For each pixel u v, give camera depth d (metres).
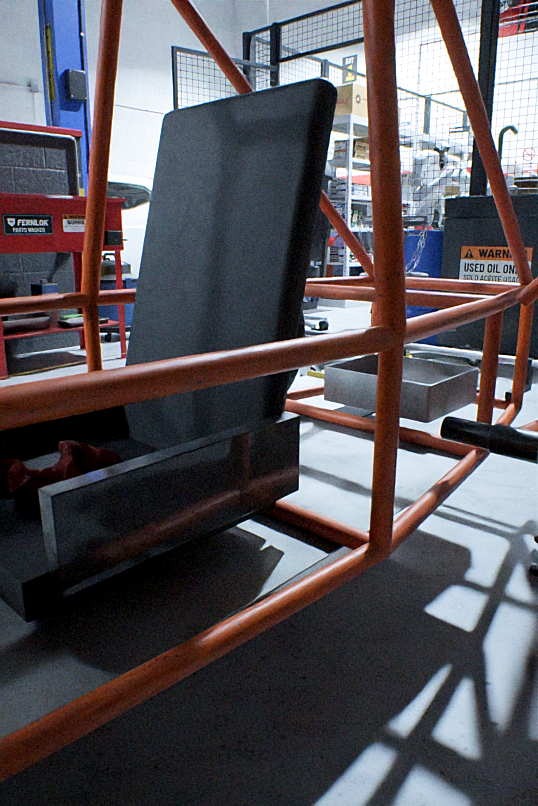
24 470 0.807
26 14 7.950
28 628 0.679
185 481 0.723
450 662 0.982
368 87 0.708
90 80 8.817
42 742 0.493
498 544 1.367
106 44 1.057
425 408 1.325
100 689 0.545
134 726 0.851
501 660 0.985
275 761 0.793
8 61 7.904
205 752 0.807
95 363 1.242
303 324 2.042
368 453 1.245
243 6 10.373
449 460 1.205
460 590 1.188
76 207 3.080
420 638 1.044
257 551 0.854
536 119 7.536
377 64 0.694
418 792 0.744
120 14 1.053
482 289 1.522
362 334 0.690
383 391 0.756
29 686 0.589
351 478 1.115
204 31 1.159
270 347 0.596
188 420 0.972
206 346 0.951
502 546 1.358
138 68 9.363
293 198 0.844
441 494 0.982
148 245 1.066
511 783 0.754
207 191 0.967
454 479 1.039
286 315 0.855
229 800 0.735
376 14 0.687
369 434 1.366
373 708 0.885
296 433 0.869
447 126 7.817
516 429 0.963
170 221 1.027
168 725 0.854
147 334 1.056
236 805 0.728
